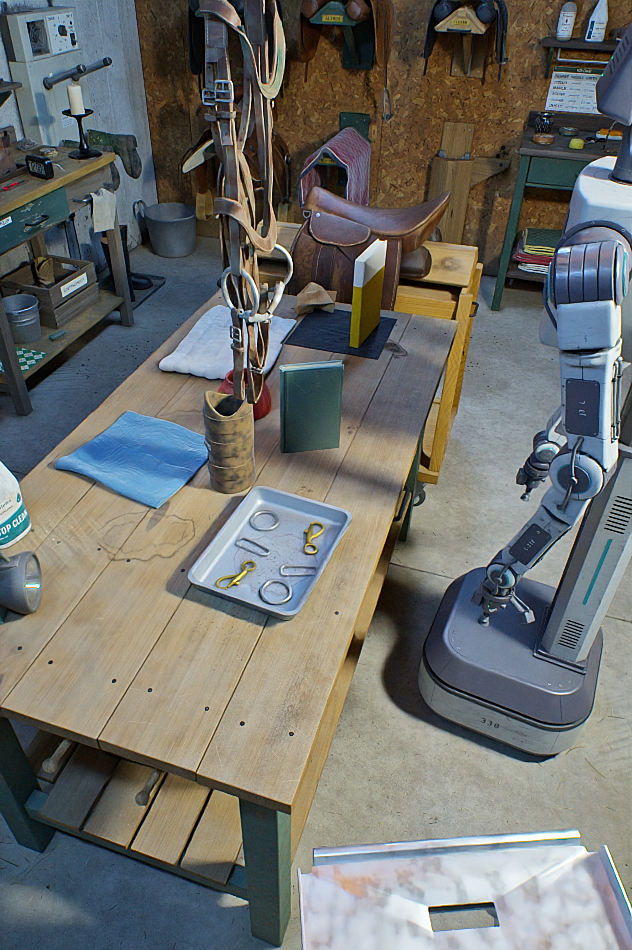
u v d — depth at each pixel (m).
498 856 0.756
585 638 1.647
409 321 2.007
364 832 1.655
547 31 3.442
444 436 2.378
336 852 0.751
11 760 1.398
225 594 1.142
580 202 1.068
